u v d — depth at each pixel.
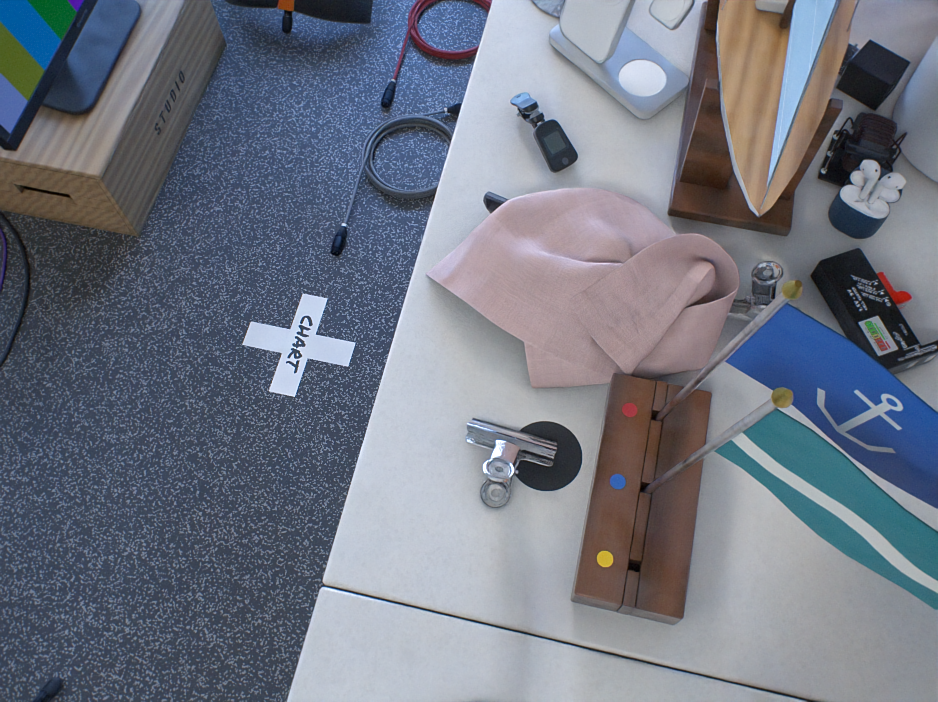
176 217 1.748
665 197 0.836
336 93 1.868
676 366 0.748
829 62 0.703
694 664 0.662
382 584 0.692
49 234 1.739
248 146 1.816
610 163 0.854
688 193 0.821
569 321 0.744
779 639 0.668
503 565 0.696
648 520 0.673
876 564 0.504
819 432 0.735
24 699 1.380
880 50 0.855
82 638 1.416
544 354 0.748
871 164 0.744
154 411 1.576
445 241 0.822
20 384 1.605
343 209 1.745
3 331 1.651
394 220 1.732
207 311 1.658
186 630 1.417
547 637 0.676
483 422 0.740
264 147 1.814
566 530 0.706
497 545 0.703
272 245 1.715
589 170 0.851
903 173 0.840
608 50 0.872
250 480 1.518
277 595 1.436
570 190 0.784
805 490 0.492
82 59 1.644
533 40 0.921
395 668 0.666
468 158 0.861
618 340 0.735
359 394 1.580
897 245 0.808
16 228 1.746
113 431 1.562
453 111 1.823
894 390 0.462
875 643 0.665
